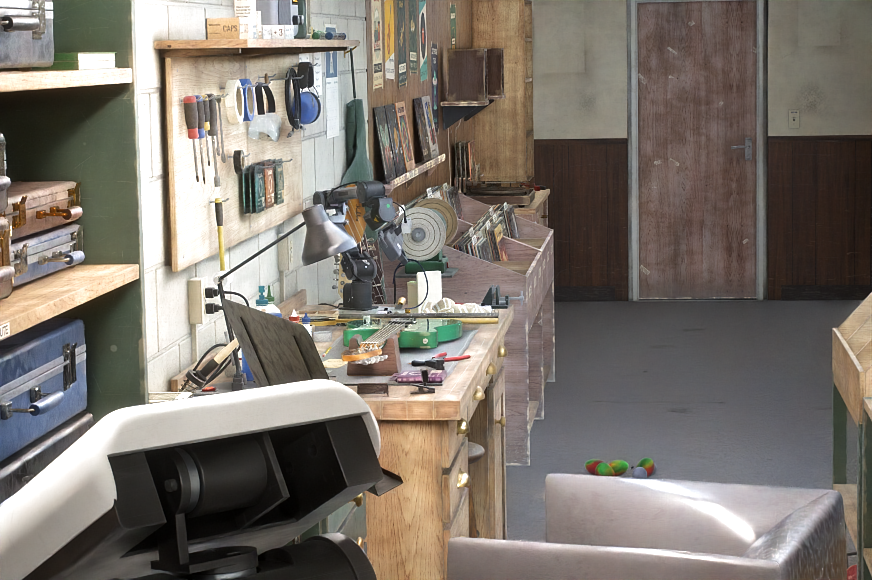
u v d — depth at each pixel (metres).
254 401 0.747
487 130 12.790
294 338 3.656
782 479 8.030
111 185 3.133
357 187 6.242
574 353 11.403
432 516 4.787
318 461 0.774
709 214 13.600
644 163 13.607
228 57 5.370
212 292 5.044
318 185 6.978
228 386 4.857
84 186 3.138
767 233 13.536
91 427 0.721
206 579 0.748
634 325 12.490
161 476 0.742
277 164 5.657
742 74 13.466
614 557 4.009
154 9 4.714
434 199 8.014
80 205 3.114
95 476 0.701
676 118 13.548
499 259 9.013
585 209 13.633
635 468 8.023
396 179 8.447
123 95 3.114
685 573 3.957
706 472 8.187
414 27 9.741
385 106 8.661
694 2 13.444
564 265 13.693
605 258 13.658
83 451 0.708
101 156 3.129
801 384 10.237
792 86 13.386
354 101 7.552
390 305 6.494
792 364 10.874
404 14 9.359
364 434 0.777
